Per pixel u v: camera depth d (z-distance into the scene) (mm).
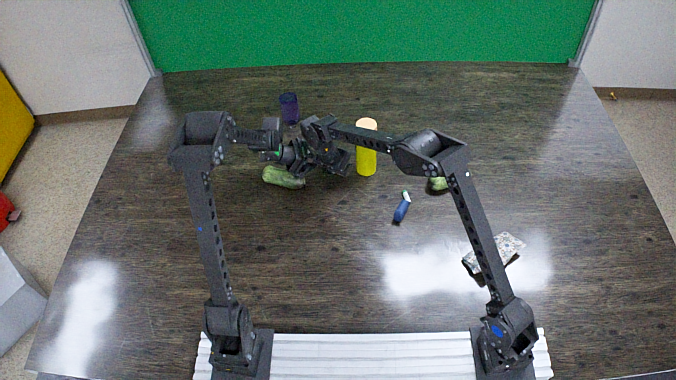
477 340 939
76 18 2122
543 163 1340
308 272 1134
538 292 1060
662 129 2437
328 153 1185
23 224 2187
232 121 746
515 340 868
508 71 1660
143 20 1564
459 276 1104
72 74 2421
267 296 1094
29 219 2208
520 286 1074
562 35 1588
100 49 2296
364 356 946
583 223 1185
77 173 2417
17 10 2037
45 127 2727
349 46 1672
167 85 1706
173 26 1591
